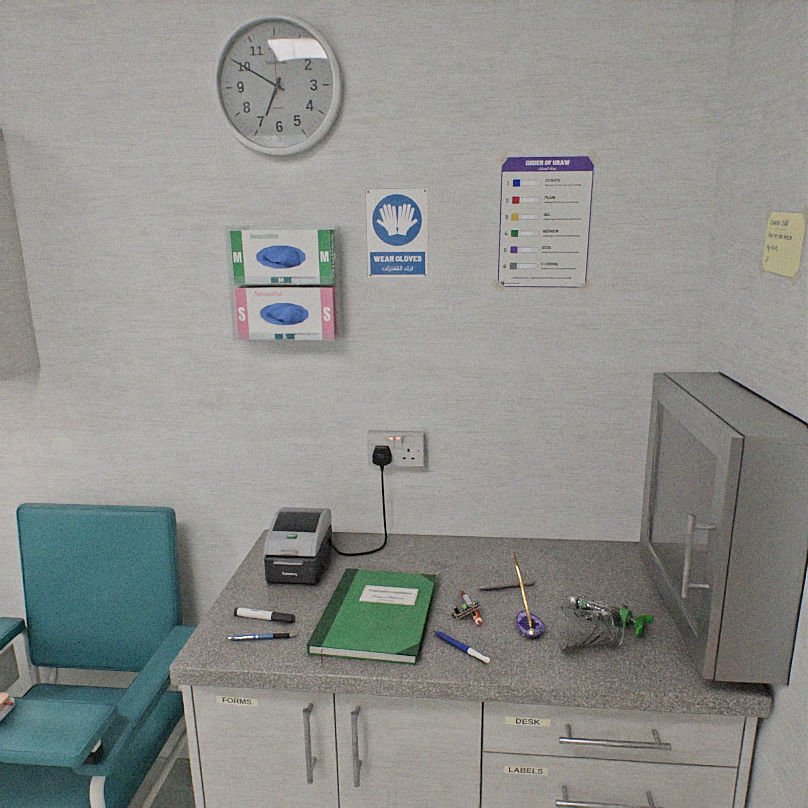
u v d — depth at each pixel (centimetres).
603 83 147.8
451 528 179.2
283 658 128.9
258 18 147.2
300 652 130.6
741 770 125.2
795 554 107.6
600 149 151.3
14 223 167.7
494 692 121.3
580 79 148.0
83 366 177.3
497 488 175.0
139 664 180.7
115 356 175.7
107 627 179.2
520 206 156.1
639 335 161.2
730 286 141.4
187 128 158.9
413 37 149.1
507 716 127.1
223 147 159.2
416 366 168.6
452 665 126.2
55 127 161.8
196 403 176.9
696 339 160.2
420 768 132.2
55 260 170.5
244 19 151.5
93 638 180.2
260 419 176.4
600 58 146.6
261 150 154.8
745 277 133.6
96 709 134.6
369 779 134.1
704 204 152.2
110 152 162.1
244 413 176.4
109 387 178.1
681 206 152.8
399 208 158.7
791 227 114.3
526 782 130.6
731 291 140.8
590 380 165.2
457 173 155.6
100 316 173.2
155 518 173.6
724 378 141.7
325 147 157.0
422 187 157.2
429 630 137.2
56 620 180.8
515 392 167.8
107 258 169.0
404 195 157.8
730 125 142.6
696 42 144.0
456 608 141.9
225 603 148.0
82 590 178.9
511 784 131.0
